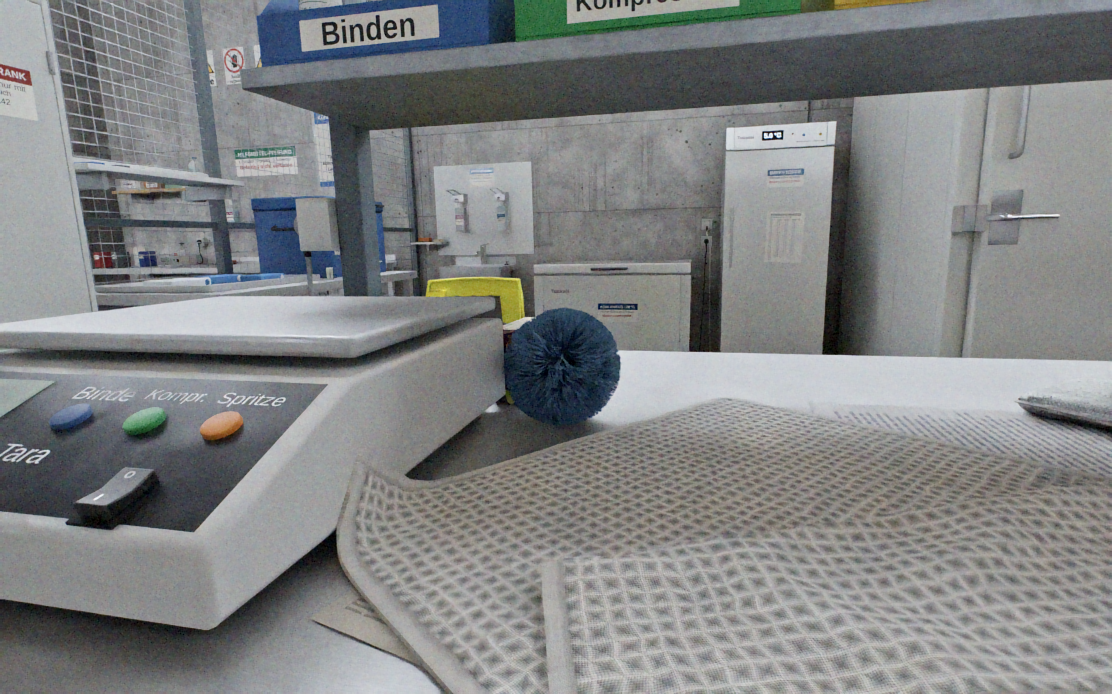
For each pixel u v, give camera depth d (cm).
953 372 64.8
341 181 81.8
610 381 47.8
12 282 157.9
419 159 466.2
